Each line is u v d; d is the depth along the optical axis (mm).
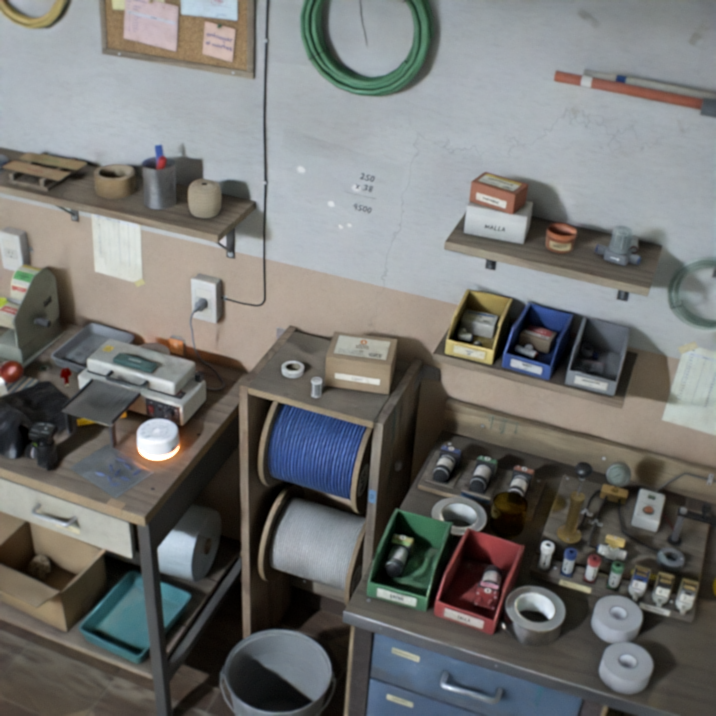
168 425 2487
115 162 2608
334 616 3155
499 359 2291
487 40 2108
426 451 2711
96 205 2453
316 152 2386
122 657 2727
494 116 2186
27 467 2418
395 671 2191
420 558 2239
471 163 2260
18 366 2641
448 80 2183
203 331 2783
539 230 2211
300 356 2531
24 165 2555
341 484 2494
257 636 2764
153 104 2480
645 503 2352
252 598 2823
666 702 1948
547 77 2101
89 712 2813
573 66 2070
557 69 2085
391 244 2437
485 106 2182
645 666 1969
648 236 2194
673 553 2249
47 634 2775
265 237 2557
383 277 2491
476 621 2069
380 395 2417
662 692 1968
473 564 2231
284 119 2372
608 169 2152
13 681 2877
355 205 2419
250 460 2554
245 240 2583
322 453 2482
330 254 2513
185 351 2838
